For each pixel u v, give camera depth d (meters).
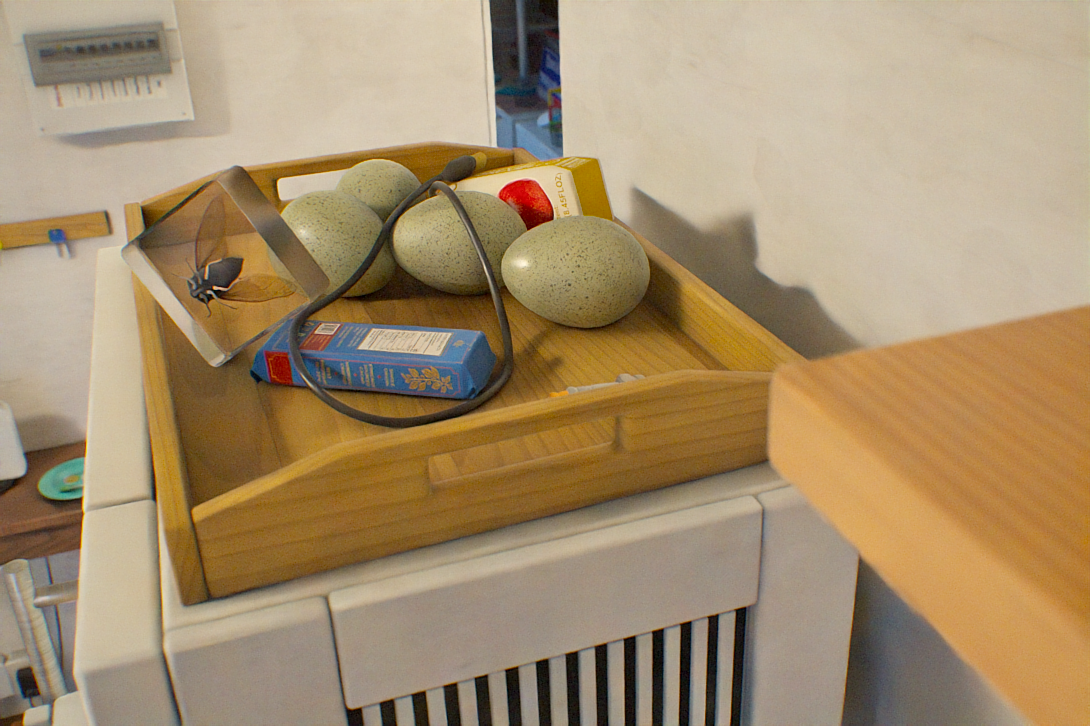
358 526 0.433
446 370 0.526
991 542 0.175
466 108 2.111
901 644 0.623
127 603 0.427
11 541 1.919
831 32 0.582
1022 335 0.239
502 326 0.584
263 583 0.428
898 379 0.223
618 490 0.471
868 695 0.669
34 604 0.525
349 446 0.423
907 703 0.628
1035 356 0.230
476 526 0.453
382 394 0.546
